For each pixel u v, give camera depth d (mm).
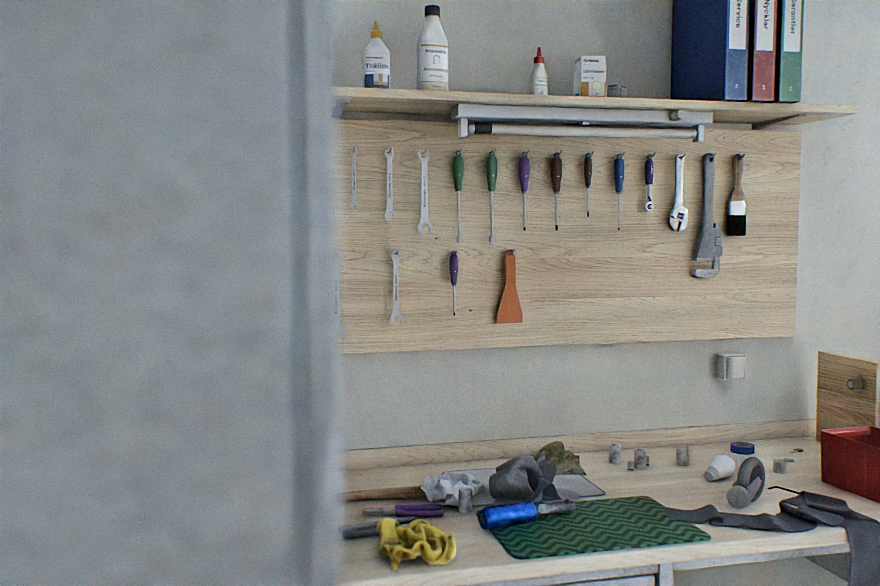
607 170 2207
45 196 362
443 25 2100
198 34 373
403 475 2061
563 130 2006
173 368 381
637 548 1589
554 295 2195
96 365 372
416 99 1860
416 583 1472
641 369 2307
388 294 2084
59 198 364
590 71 2045
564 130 2007
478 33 2124
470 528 1695
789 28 2042
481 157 2118
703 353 2351
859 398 2223
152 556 384
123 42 366
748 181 2313
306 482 403
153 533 384
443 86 1967
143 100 369
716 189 2291
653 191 2244
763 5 2020
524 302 2175
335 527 402
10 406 365
